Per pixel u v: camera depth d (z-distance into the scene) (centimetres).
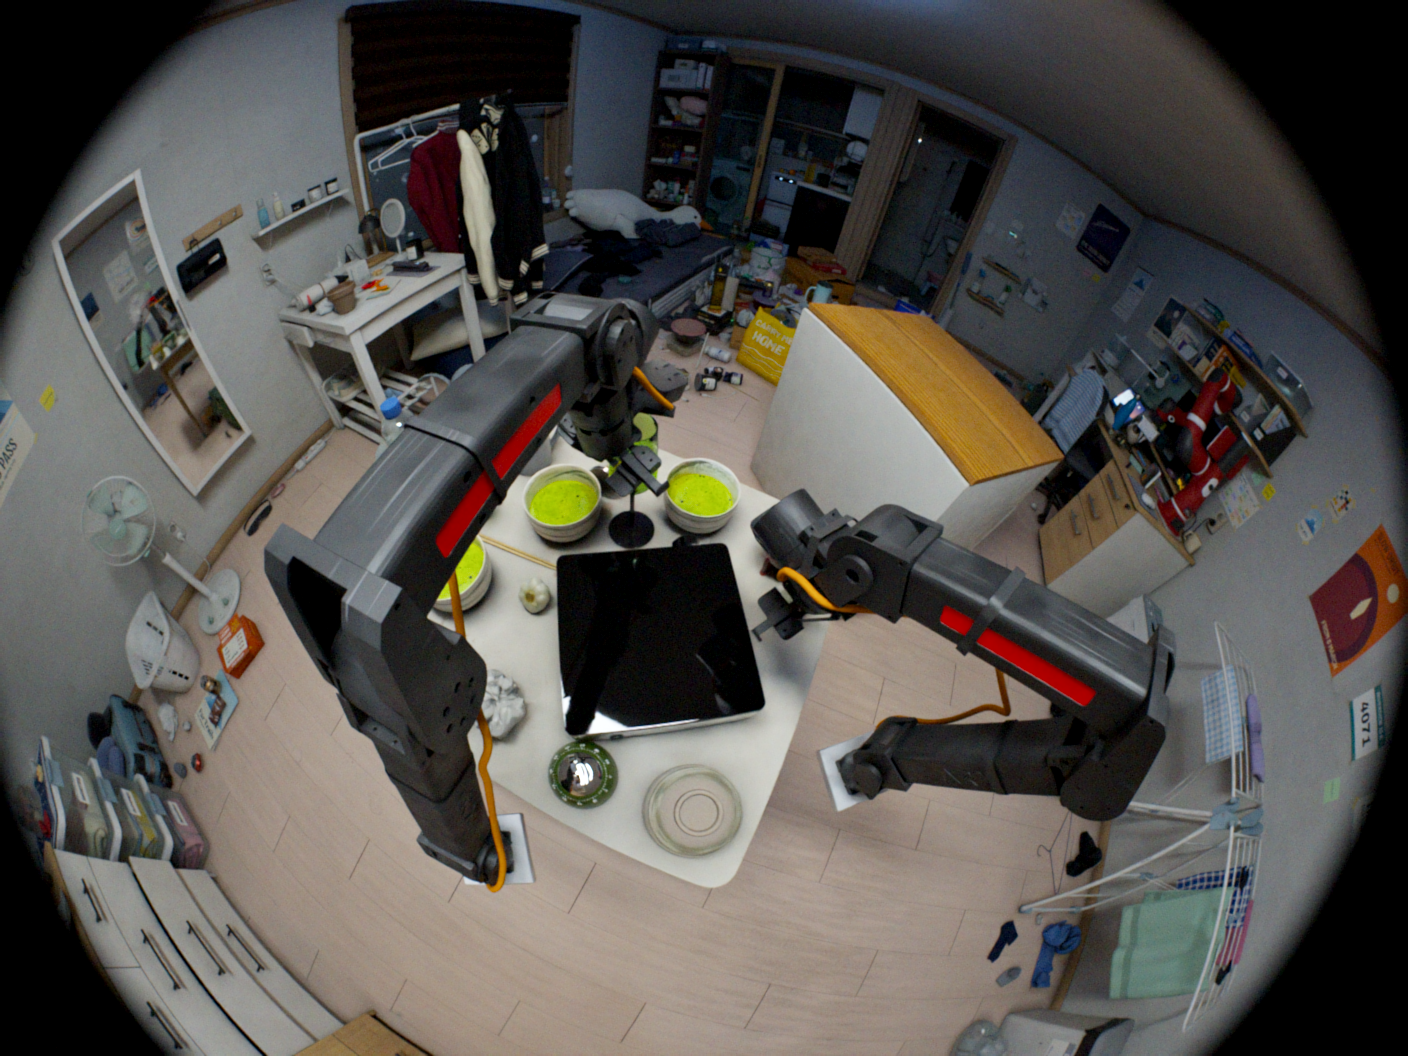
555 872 89.6
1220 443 70.6
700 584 55.1
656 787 42.8
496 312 171.2
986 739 27.7
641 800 45.9
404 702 13.5
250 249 72.3
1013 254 228.9
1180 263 95.0
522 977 68.5
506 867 32.5
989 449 86.8
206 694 83.0
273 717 91.0
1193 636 91.0
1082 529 146.2
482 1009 58.6
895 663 137.5
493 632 54.8
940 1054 50.3
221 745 76.9
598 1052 56.3
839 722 124.0
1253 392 57.6
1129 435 134.8
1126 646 15.6
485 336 172.3
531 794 44.1
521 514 66.1
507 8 70.6
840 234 296.8
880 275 396.8
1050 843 98.1
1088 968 51.0
